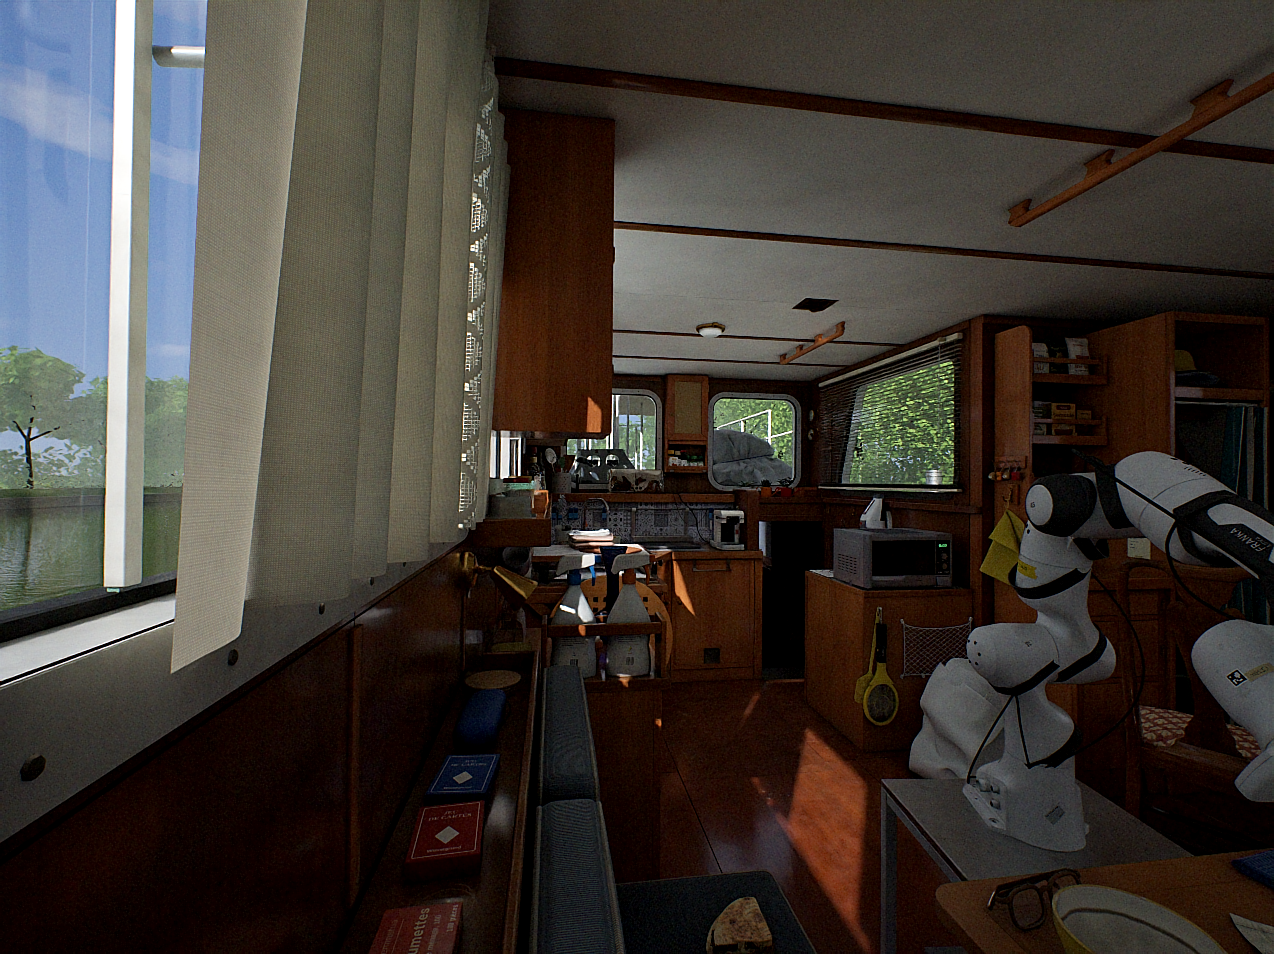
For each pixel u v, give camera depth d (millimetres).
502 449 2100
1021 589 1056
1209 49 1046
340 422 335
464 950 445
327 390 328
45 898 188
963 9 963
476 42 673
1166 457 828
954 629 2705
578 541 2662
